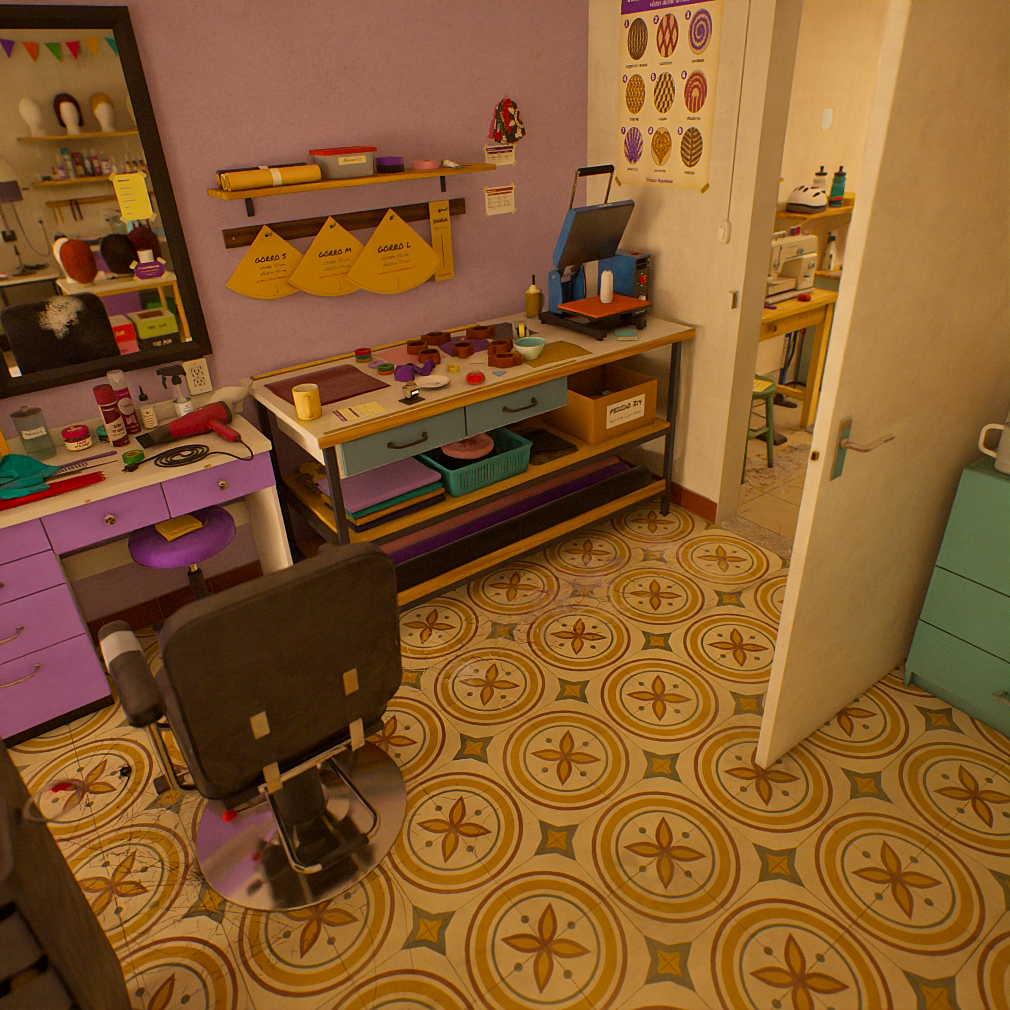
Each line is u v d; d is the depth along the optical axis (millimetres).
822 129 4100
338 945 1737
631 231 3168
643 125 2934
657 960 1674
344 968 1690
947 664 2220
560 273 3054
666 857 1896
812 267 3745
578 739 2255
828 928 1719
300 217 2613
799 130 3993
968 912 1737
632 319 2999
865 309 1488
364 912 1805
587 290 3514
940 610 2182
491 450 2818
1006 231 1727
